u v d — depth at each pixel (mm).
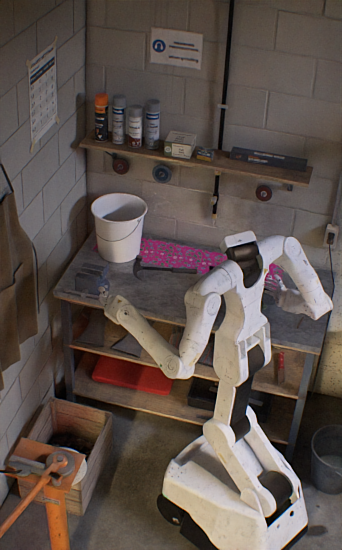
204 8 3400
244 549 3480
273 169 3615
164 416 4360
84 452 4002
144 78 3687
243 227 4031
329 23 3284
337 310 4173
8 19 2811
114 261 3982
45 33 3173
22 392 3812
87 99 3838
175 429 4287
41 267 3742
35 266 3660
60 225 3880
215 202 3886
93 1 3516
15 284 3305
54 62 3339
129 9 3495
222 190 3937
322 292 3123
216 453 3495
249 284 3001
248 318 3068
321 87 3472
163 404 4187
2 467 3723
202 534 3560
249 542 3454
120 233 3862
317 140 3634
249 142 3738
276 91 3549
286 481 3459
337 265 4008
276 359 4007
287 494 3451
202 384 4315
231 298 3018
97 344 4021
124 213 4072
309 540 3730
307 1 3251
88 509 3825
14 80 2994
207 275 2869
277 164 3622
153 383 4259
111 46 3631
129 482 3978
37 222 3569
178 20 3467
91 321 4129
